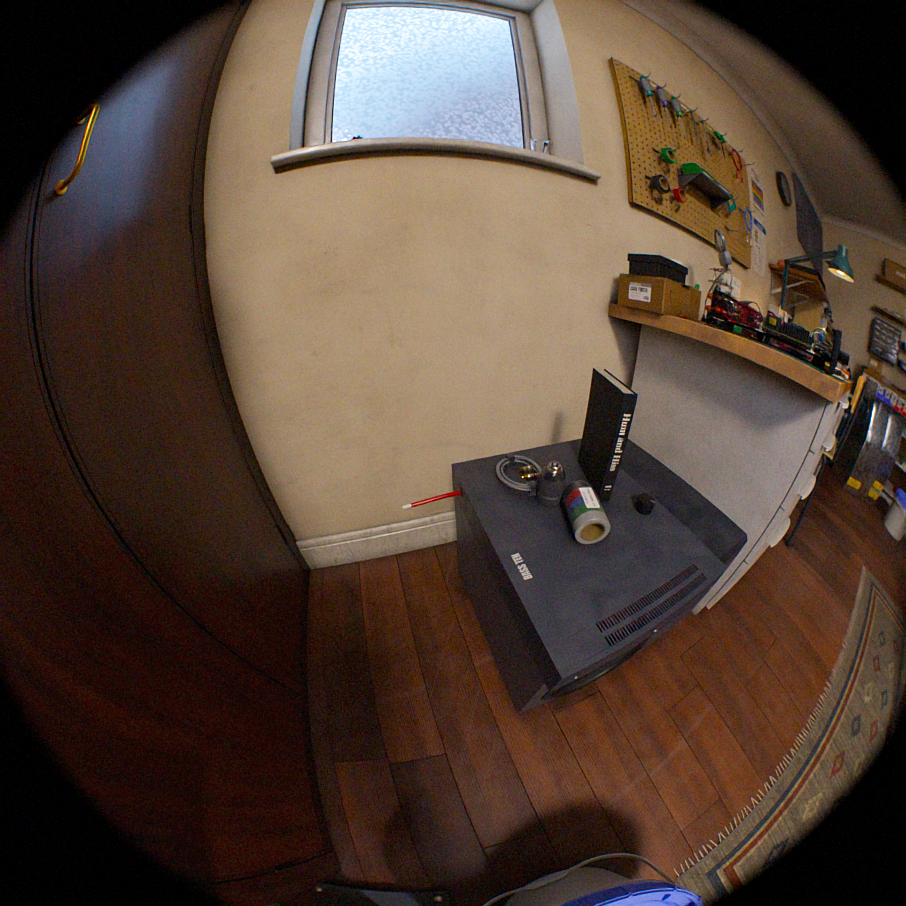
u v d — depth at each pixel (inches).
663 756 12.40
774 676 13.56
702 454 23.26
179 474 12.63
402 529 34.47
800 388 11.86
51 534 2.76
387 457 29.58
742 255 26.78
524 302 25.23
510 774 14.33
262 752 9.48
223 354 19.23
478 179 17.87
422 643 25.97
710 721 13.40
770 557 27.43
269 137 10.39
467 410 29.54
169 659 7.14
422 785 13.61
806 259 18.65
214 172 10.22
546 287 24.92
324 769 13.66
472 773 14.64
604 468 19.12
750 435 17.52
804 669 11.59
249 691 12.22
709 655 19.59
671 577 13.91
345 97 13.04
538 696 15.18
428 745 16.96
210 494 15.89
